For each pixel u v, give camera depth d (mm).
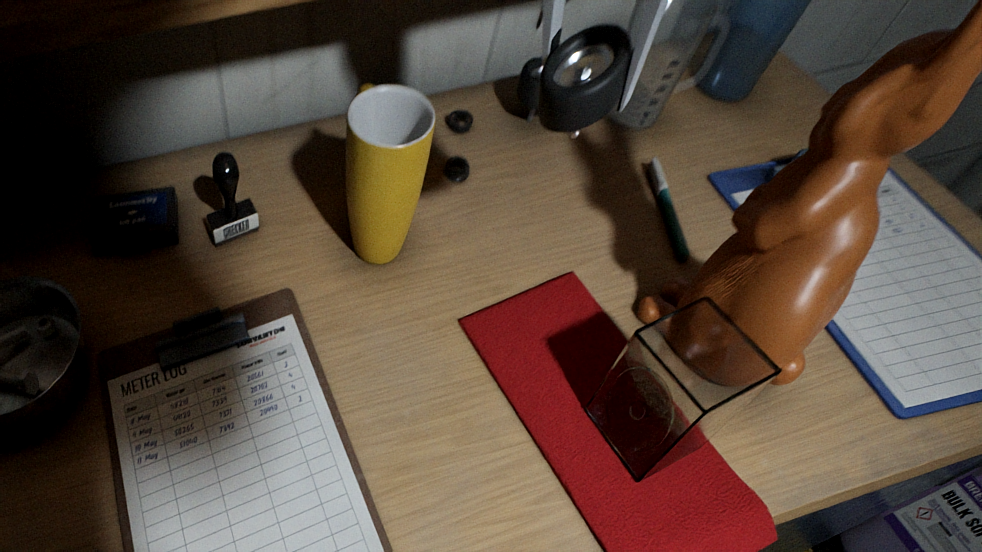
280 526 373
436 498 384
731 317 375
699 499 374
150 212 509
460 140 574
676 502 374
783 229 330
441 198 532
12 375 412
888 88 274
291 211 530
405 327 458
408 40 569
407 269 489
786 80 605
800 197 319
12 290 442
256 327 457
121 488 392
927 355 422
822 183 312
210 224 498
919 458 386
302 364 438
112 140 561
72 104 525
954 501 959
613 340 441
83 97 523
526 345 441
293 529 372
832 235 322
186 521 377
